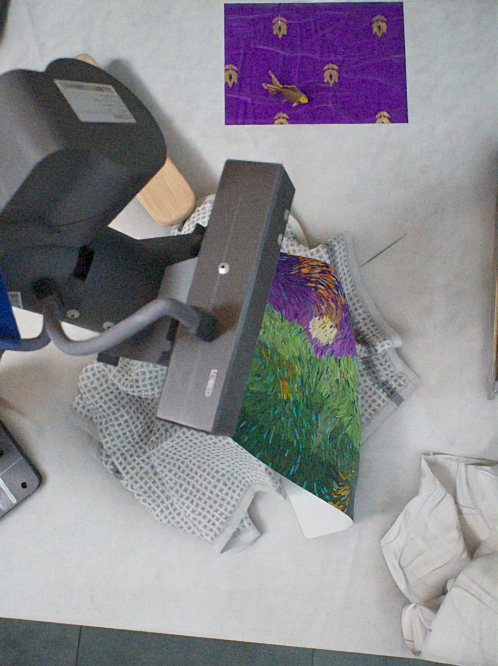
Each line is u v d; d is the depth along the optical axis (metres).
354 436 0.496
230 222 0.252
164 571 0.550
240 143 0.597
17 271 0.254
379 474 0.561
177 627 0.545
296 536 0.554
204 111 0.600
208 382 0.237
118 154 0.214
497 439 0.565
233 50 0.608
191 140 0.597
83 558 0.551
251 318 0.248
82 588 0.548
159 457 0.521
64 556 0.551
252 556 0.552
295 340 0.479
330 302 0.513
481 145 0.597
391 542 0.538
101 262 0.277
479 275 0.582
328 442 0.473
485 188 0.592
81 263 0.281
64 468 0.560
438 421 0.566
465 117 0.601
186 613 0.546
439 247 0.585
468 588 0.477
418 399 0.569
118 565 0.550
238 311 0.241
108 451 0.534
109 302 0.285
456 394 0.569
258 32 0.610
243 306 0.240
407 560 0.533
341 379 0.491
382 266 0.583
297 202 0.590
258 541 0.553
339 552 0.552
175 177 0.549
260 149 0.596
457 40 0.610
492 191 0.592
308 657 1.318
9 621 1.324
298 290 0.512
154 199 0.546
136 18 0.611
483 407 0.568
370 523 0.556
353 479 0.496
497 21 0.612
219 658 1.317
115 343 0.211
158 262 0.304
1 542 0.552
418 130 0.599
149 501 0.535
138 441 0.548
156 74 0.605
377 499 0.558
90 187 0.217
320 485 0.464
